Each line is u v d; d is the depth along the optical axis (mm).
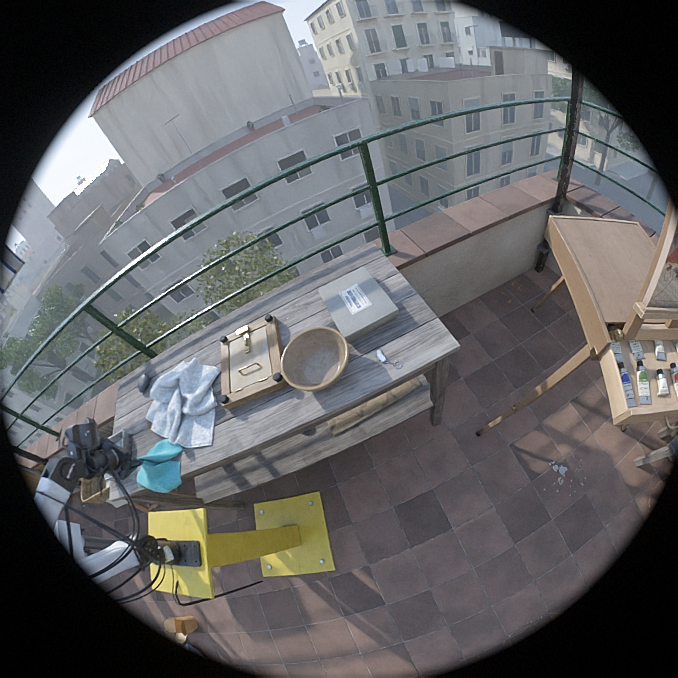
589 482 819
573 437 952
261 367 698
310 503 1124
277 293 898
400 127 747
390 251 1136
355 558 954
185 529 537
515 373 1211
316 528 1059
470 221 1122
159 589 442
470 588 756
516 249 1322
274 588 933
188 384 733
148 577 1027
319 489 1173
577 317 1249
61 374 893
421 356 617
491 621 639
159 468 593
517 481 945
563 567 666
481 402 1190
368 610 805
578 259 584
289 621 825
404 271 1146
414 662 608
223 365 740
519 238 1260
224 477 1002
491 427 1008
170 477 606
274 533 891
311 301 826
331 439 985
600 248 579
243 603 903
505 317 1397
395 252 1131
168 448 659
